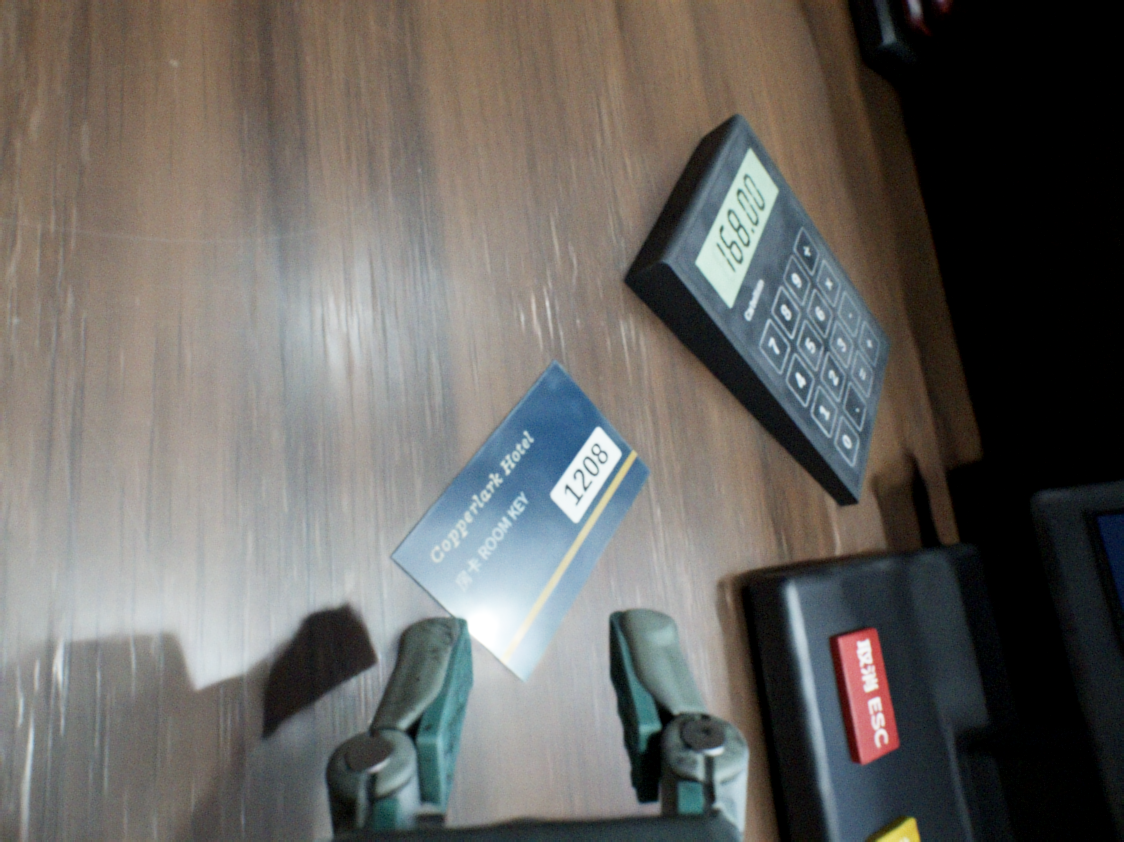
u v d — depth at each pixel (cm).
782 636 23.6
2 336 13.9
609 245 25.6
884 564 27.8
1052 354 49.2
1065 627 24.2
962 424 41.1
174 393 15.5
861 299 34.2
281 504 16.3
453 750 11.2
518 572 19.7
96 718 13.3
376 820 9.0
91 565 13.8
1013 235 51.6
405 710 10.9
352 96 20.3
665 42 31.2
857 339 33.0
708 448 26.4
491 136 23.3
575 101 26.4
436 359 19.9
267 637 15.5
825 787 22.4
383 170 20.3
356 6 21.1
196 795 14.0
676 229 25.2
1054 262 49.4
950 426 40.0
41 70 15.4
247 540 15.7
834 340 31.4
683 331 26.3
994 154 52.9
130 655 13.9
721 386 27.8
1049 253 49.7
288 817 14.9
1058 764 26.4
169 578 14.6
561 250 24.0
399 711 10.9
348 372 18.1
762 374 26.8
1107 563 23.5
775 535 27.6
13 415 13.7
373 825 8.9
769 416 28.1
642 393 24.8
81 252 15.0
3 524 13.2
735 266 26.9
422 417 19.1
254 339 16.8
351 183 19.5
